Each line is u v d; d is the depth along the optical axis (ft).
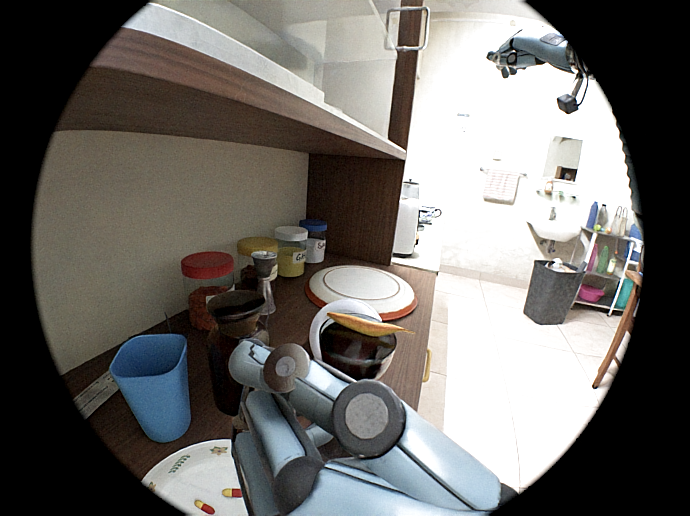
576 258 8.345
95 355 1.085
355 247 2.706
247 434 0.377
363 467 0.226
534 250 8.850
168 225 1.380
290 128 0.809
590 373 4.855
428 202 9.875
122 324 1.209
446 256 10.089
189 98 0.437
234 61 0.435
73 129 0.828
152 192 1.258
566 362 5.284
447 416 3.994
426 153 9.493
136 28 0.268
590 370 4.951
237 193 1.833
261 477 0.294
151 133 1.170
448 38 8.253
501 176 8.533
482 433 3.676
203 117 0.660
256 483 0.285
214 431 0.860
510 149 8.425
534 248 8.836
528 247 8.907
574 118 7.406
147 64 0.296
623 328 3.939
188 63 0.350
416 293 2.081
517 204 8.741
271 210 2.244
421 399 4.325
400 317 1.699
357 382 0.282
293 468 0.225
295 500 0.202
